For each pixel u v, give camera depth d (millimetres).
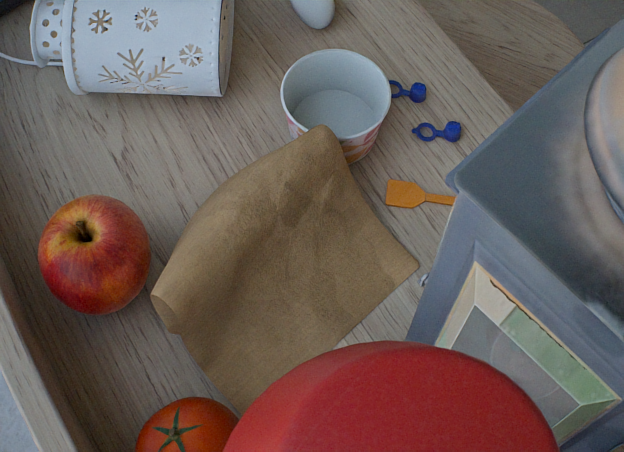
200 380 482
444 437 201
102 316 498
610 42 334
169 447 412
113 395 476
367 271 512
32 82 576
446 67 587
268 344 487
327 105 563
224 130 559
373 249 517
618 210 290
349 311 500
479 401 207
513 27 992
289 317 495
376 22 604
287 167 475
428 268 517
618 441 335
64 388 477
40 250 455
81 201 461
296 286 501
